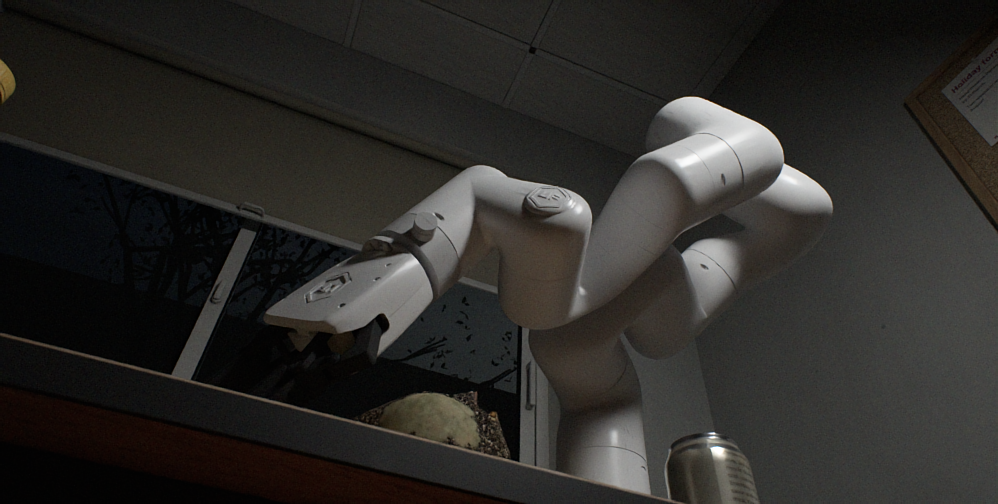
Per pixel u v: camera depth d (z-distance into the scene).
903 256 1.335
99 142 1.643
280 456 0.271
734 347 1.764
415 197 1.963
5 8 1.845
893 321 1.310
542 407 1.695
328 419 0.285
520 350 1.804
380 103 2.137
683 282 0.676
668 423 1.690
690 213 0.585
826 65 1.758
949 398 1.152
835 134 1.641
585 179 2.305
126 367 0.267
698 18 2.120
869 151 1.513
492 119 2.333
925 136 1.375
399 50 2.276
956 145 1.282
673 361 1.854
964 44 1.329
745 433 1.620
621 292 0.662
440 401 0.348
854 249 1.466
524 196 0.526
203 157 1.743
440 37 2.230
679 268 0.672
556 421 1.627
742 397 1.672
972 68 1.300
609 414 0.670
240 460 0.276
